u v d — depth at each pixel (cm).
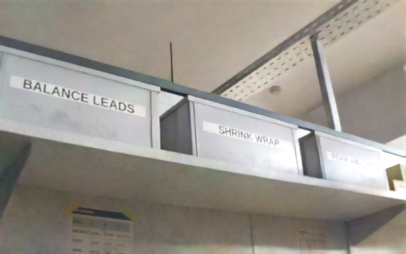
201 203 113.7
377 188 126.2
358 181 121.3
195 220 117.0
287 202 120.0
